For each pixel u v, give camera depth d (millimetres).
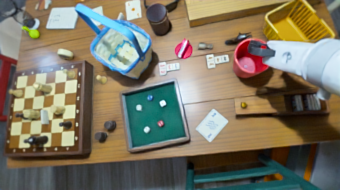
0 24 1136
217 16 574
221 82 562
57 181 1346
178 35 623
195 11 579
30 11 777
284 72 536
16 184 1399
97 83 635
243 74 498
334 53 216
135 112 579
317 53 238
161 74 593
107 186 1276
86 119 568
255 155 763
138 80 611
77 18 715
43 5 759
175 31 628
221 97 552
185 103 566
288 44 286
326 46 231
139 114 576
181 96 574
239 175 600
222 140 524
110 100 612
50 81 597
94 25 517
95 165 1324
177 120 551
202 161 794
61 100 574
